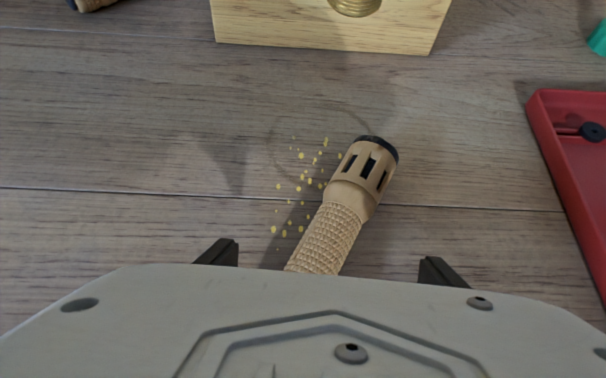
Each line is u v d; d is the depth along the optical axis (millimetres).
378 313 62
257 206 238
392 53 323
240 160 256
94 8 324
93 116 269
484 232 238
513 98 305
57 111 269
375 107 290
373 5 171
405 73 313
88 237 221
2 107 268
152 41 315
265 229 230
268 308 62
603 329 211
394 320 60
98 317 57
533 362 52
